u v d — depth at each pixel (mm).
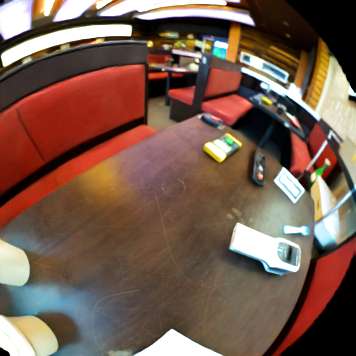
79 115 617
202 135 460
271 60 2104
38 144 542
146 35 5671
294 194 273
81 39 3982
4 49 1567
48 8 874
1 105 312
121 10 2209
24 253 191
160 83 2524
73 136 668
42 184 649
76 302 153
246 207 279
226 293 163
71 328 113
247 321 107
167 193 308
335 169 363
